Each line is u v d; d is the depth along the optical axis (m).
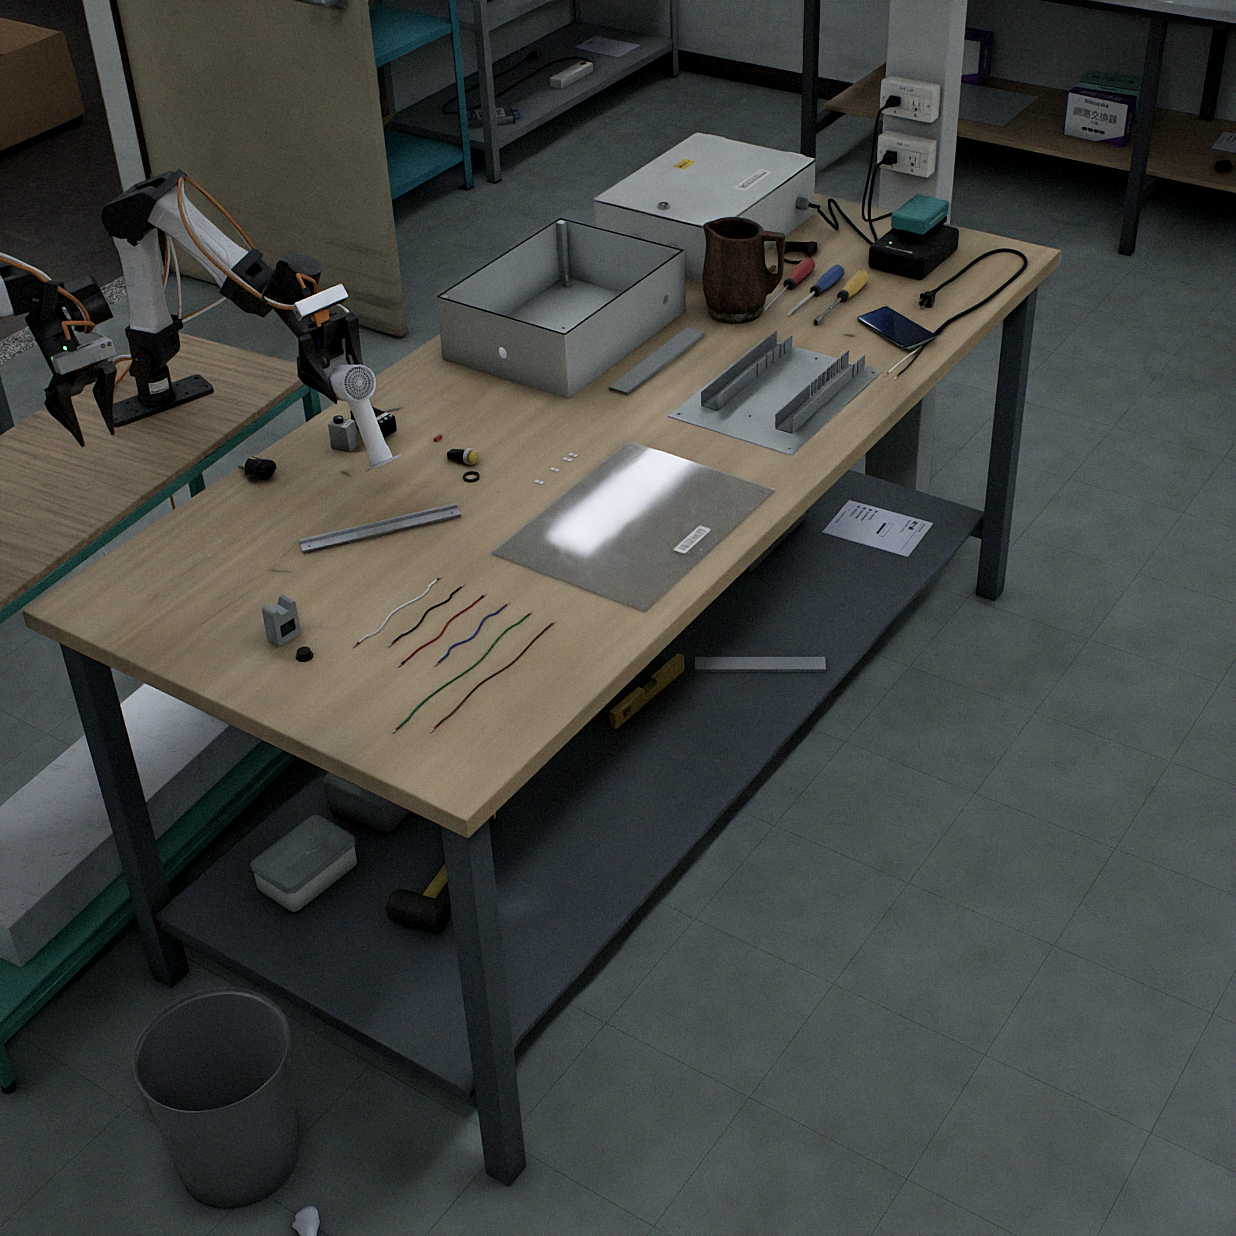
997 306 3.491
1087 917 3.351
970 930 3.337
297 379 3.312
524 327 3.241
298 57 4.942
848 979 3.253
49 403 2.715
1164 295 5.337
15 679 4.070
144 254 3.047
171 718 3.540
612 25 7.108
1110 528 4.372
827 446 3.101
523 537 2.915
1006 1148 2.948
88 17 5.299
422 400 3.288
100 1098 3.107
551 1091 3.079
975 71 6.152
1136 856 3.473
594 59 6.758
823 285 3.554
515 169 6.301
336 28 4.811
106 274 5.755
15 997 3.104
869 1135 2.980
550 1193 2.915
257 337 5.362
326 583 2.834
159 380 3.207
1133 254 5.564
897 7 3.668
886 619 3.785
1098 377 4.963
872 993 3.225
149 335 3.130
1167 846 3.491
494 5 6.043
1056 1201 2.864
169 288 5.654
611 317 3.304
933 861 3.485
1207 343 5.092
